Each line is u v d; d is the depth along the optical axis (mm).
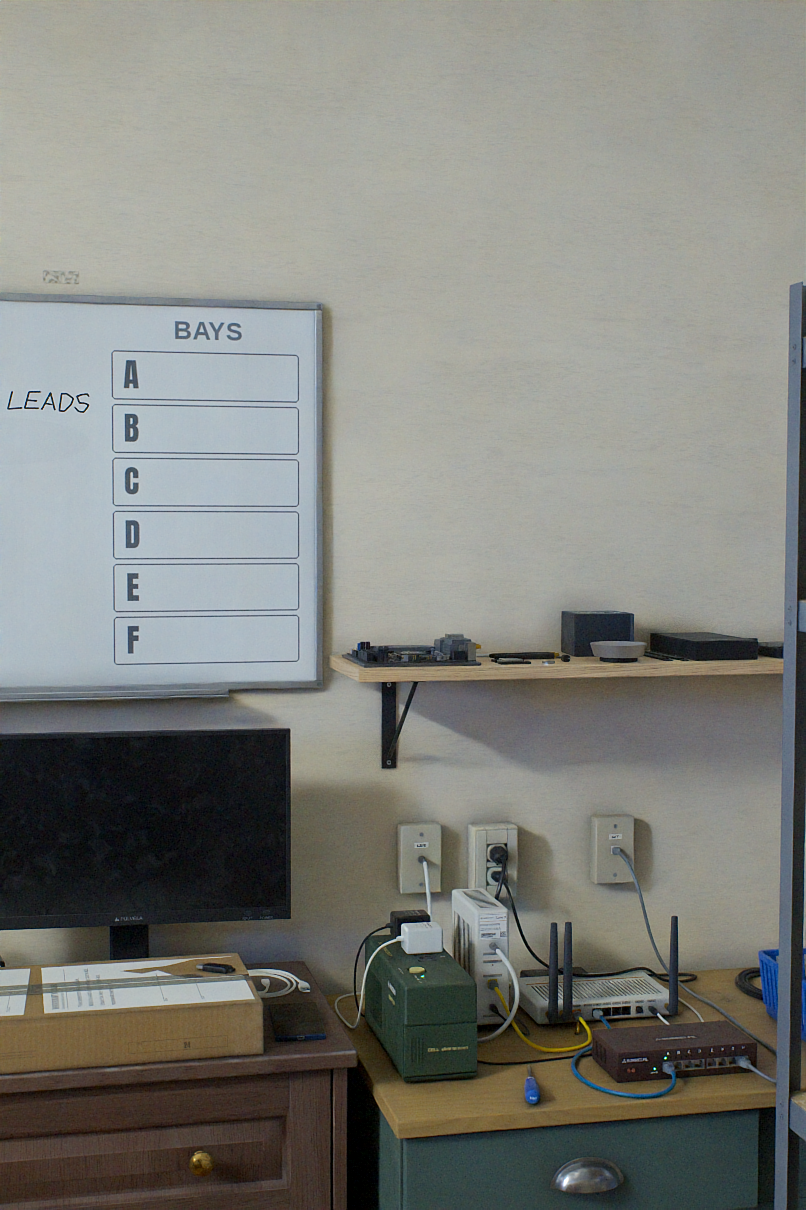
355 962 2463
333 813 2649
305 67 2568
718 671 2516
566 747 2732
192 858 2450
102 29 2495
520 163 2655
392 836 2674
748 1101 2196
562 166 2671
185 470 2552
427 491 2652
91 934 2573
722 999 2619
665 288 2723
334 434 2613
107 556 2533
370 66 2591
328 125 2581
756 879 2824
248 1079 2169
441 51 2615
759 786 2815
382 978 2352
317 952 2657
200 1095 2156
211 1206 2168
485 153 2641
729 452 2766
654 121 2701
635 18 2684
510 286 2663
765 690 2807
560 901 2746
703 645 2545
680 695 2772
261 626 2594
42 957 2558
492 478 2676
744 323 2758
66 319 2498
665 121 2706
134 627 2549
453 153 2629
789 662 2097
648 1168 2181
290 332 2576
